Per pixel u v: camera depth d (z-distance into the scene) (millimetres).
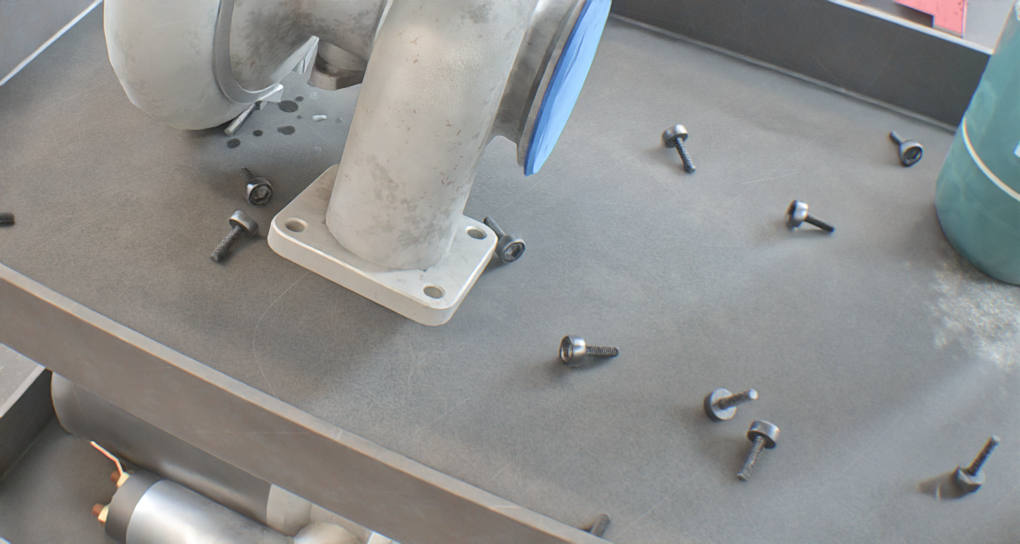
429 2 541
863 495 510
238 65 642
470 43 537
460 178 569
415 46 542
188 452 837
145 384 530
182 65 609
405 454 538
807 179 698
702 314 609
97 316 516
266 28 641
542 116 573
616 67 790
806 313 608
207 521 821
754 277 631
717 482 521
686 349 590
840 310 609
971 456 523
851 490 512
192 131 728
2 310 564
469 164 568
